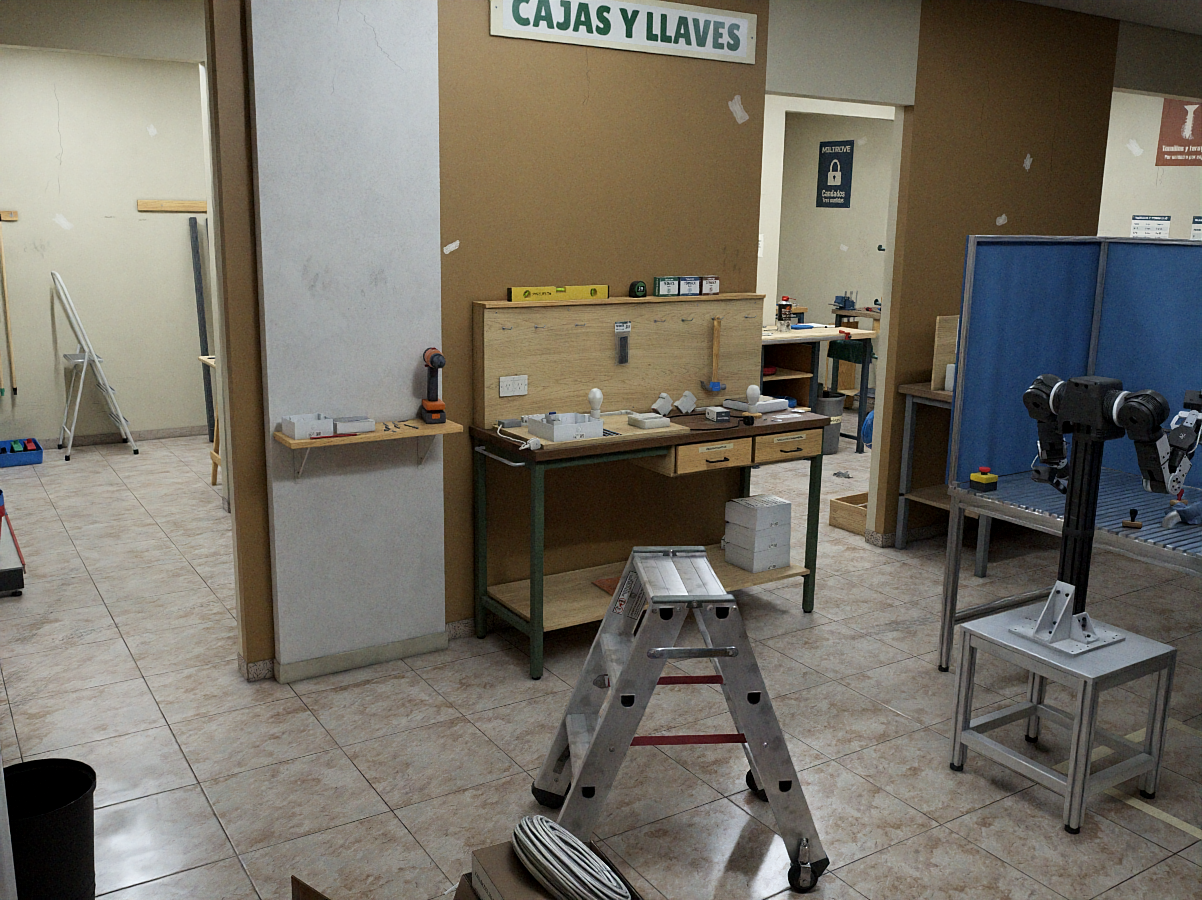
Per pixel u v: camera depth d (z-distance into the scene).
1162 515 3.610
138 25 5.347
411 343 3.924
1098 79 5.871
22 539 5.493
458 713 3.685
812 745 3.504
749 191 4.719
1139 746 3.240
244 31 3.491
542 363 4.199
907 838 2.987
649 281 4.521
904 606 4.770
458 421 4.161
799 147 10.369
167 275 7.734
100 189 7.401
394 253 3.827
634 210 4.418
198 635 4.310
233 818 3.026
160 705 3.701
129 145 7.448
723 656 2.631
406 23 3.701
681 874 2.808
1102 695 3.907
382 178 3.755
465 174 3.993
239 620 3.920
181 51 5.473
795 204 10.490
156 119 7.510
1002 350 4.006
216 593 4.781
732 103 4.585
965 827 3.045
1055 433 3.234
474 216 4.042
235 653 4.144
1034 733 3.532
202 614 4.532
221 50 3.465
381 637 4.073
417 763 3.347
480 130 3.993
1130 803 3.183
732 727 3.619
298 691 3.829
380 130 3.720
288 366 3.697
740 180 4.682
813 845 2.764
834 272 10.140
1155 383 4.086
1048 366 4.165
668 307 4.475
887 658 4.205
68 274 7.389
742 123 4.632
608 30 4.190
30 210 7.197
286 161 3.569
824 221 10.185
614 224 4.378
